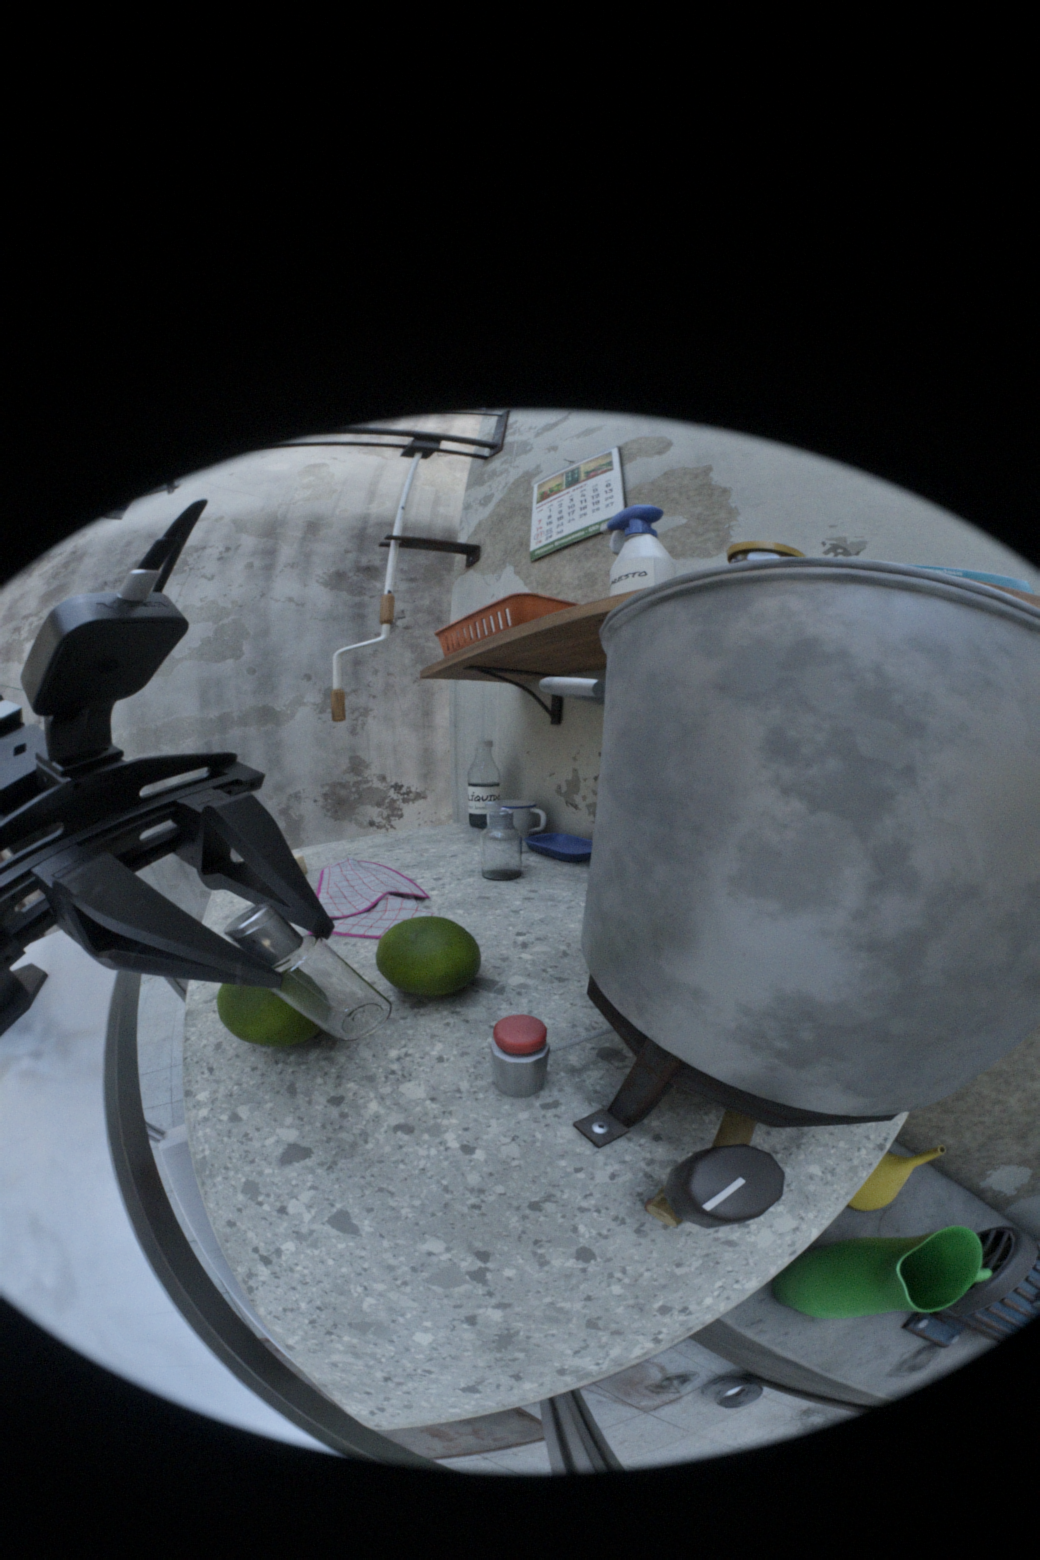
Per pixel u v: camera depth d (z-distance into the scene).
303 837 1.672
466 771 0.863
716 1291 0.081
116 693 0.051
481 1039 0.240
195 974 0.095
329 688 1.225
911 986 0.057
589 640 0.277
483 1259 0.107
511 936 0.359
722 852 0.077
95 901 0.061
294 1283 0.076
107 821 0.077
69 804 0.062
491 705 0.662
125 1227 0.066
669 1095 0.198
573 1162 0.160
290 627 0.879
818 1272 0.132
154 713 0.843
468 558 0.403
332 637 1.022
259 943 0.106
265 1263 0.083
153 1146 0.657
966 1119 0.223
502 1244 0.115
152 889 0.077
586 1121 0.179
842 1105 0.085
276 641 0.906
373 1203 0.130
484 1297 0.086
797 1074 0.087
